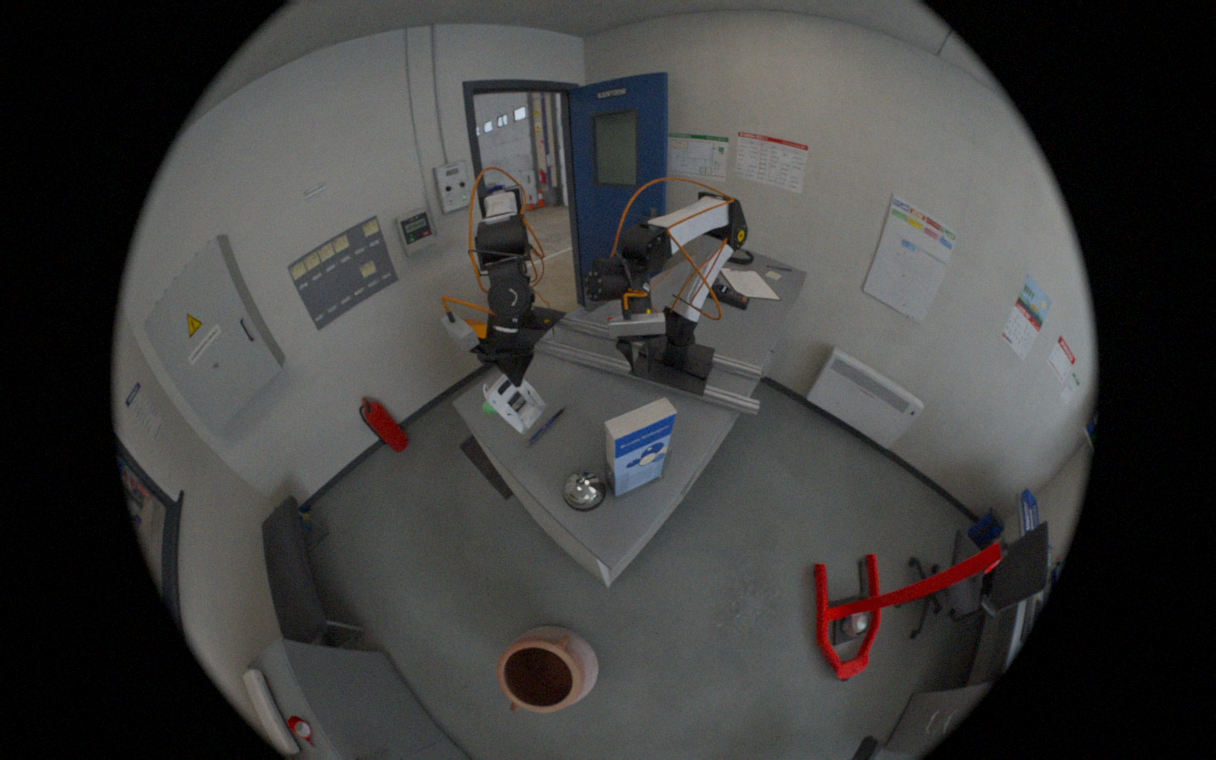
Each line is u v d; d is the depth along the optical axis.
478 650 0.848
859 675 0.470
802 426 1.705
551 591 1.104
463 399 0.723
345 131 0.620
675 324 0.630
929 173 0.462
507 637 0.918
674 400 0.699
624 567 1.110
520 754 0.435
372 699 0.335
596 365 0.781
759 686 0.647
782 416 1.782
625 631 0.958
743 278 1.207
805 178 1.035
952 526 0.813
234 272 0.440
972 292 0.546
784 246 1.374
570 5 0.608
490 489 1.498
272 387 0.870
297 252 0.765
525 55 0.981
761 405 1.866
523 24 0.762
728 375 0.754
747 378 0.743
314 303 0.966
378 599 0.927
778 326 0.928
